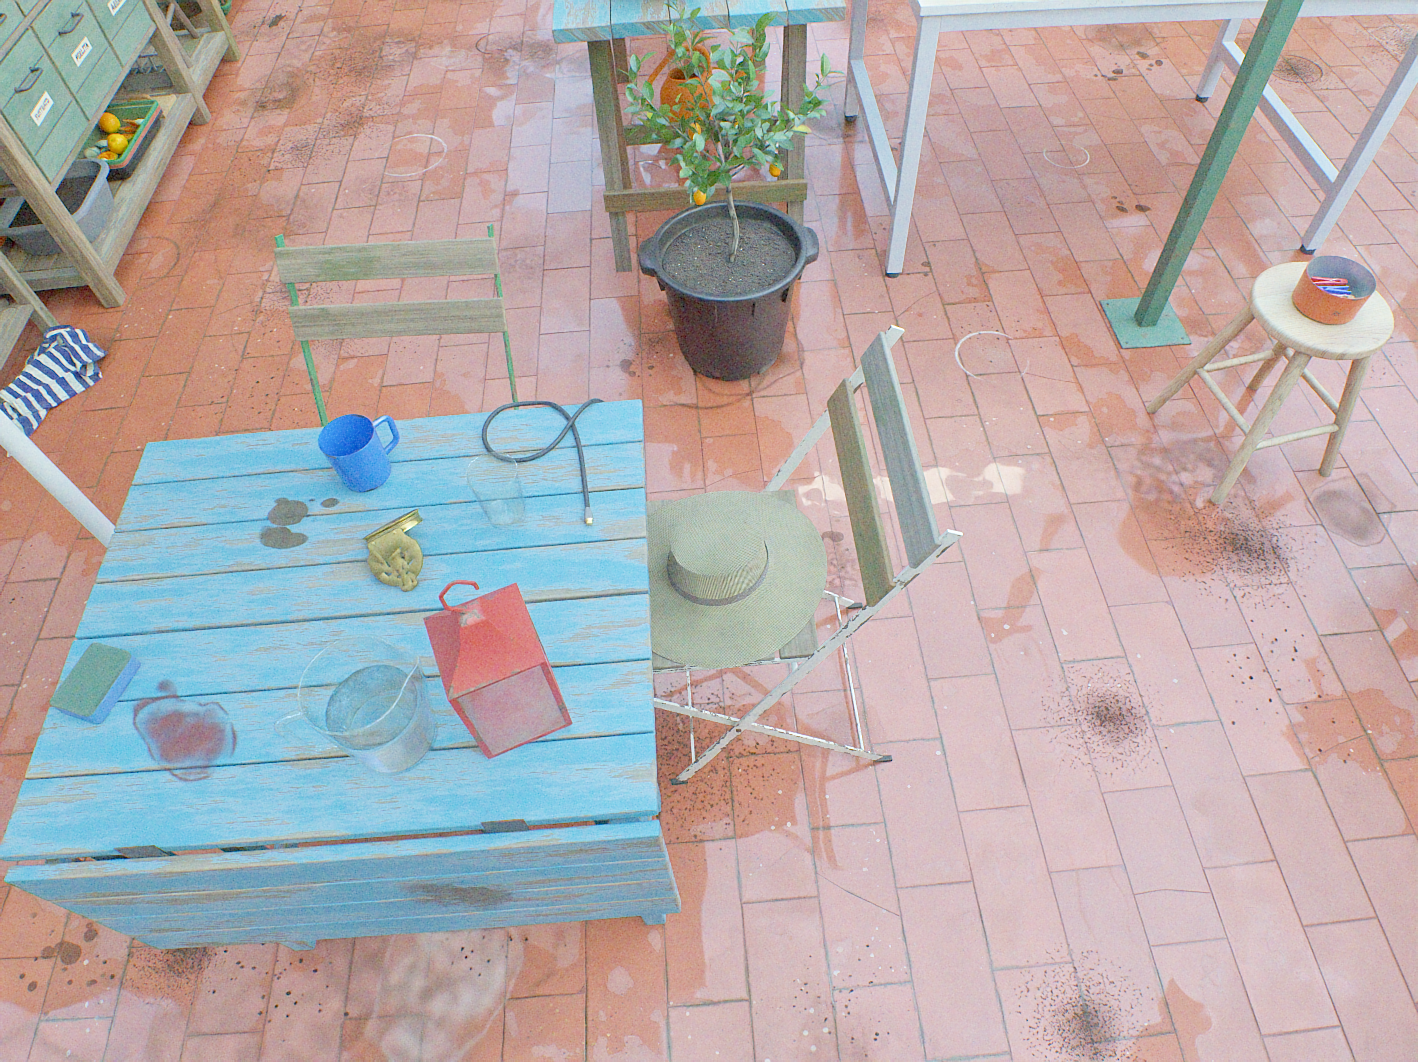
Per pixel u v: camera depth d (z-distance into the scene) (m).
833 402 1.466
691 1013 1.566
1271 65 1.876
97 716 1.123
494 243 1.549
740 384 2.434
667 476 2.262
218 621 1.216
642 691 1.130
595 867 1.129
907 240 2.756
